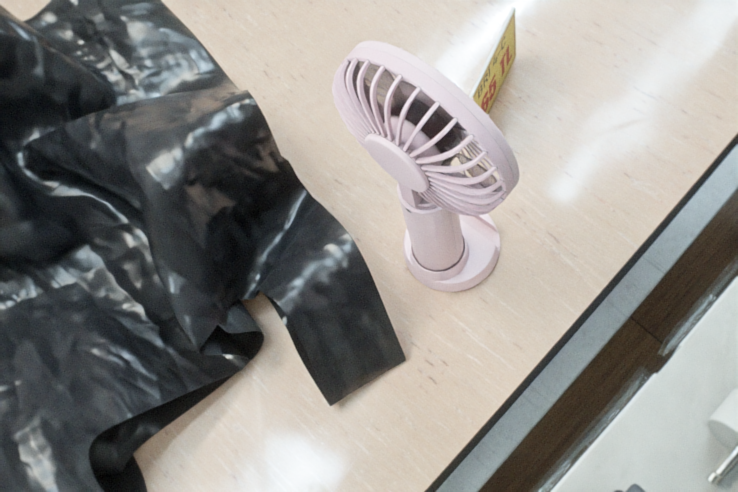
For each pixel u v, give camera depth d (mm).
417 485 506
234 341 530
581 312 527
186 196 498
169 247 498
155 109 535
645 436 465
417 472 509
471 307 536
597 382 1274
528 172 560
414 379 526
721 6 581
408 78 379
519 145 567
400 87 422
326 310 501
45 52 575
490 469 1030
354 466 514
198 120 496
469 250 538
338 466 515
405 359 529
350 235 561
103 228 578
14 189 550
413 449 513
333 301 502
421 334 535
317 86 599
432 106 413
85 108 592
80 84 587
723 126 554
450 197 412
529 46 589
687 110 560
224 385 540
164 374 524
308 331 498
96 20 627
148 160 495
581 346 1063
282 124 593
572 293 531
